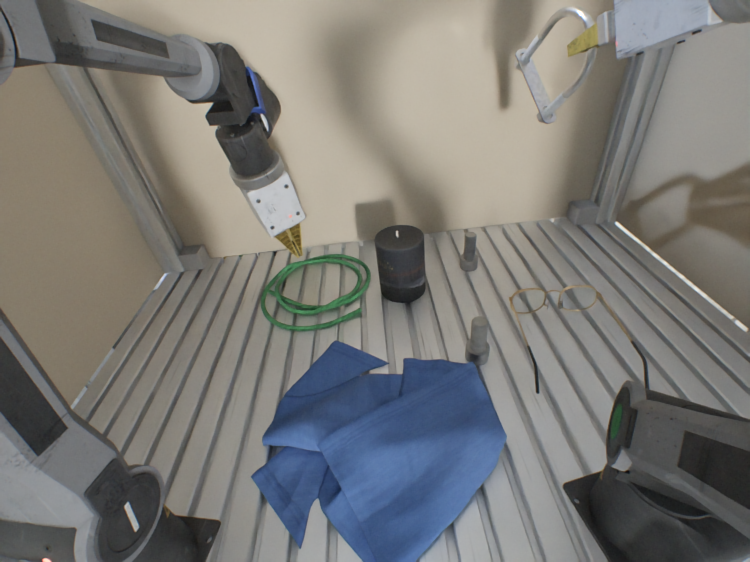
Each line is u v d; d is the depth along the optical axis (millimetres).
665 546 249
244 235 716
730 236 476
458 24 528
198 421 440
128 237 623
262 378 498
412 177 665
